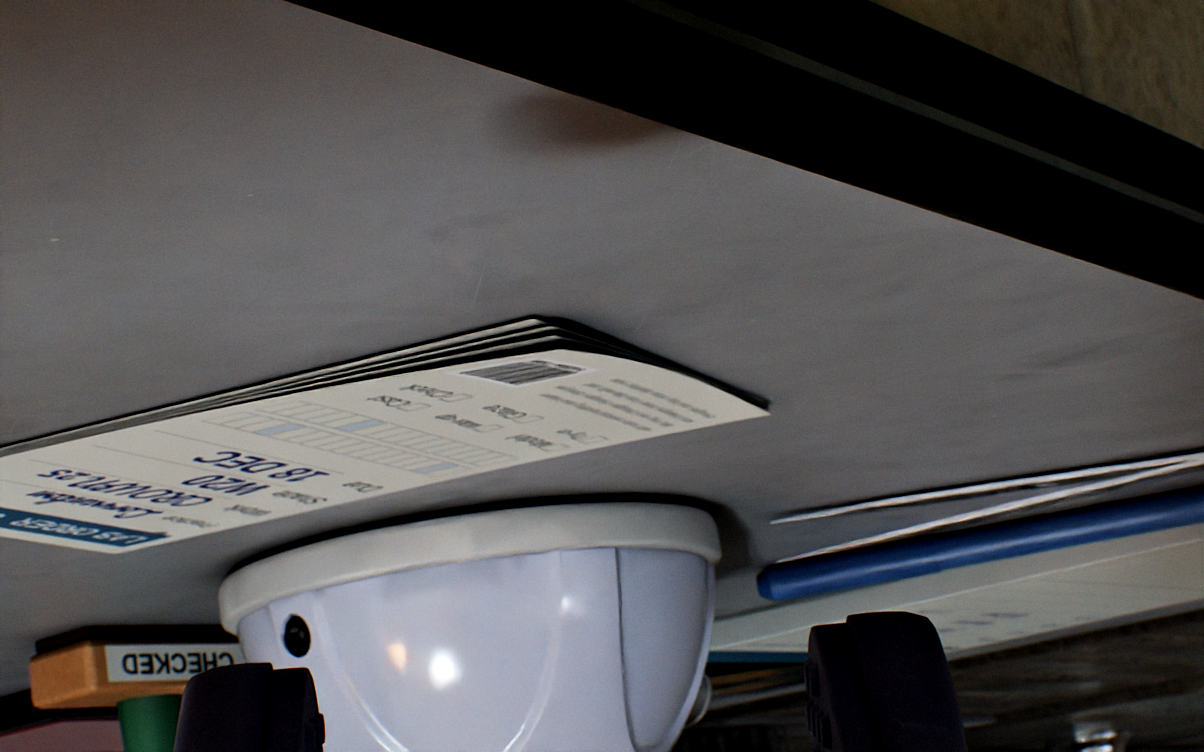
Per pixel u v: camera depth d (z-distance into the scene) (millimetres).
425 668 606
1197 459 677
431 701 608
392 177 362
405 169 360
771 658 919
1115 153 484
